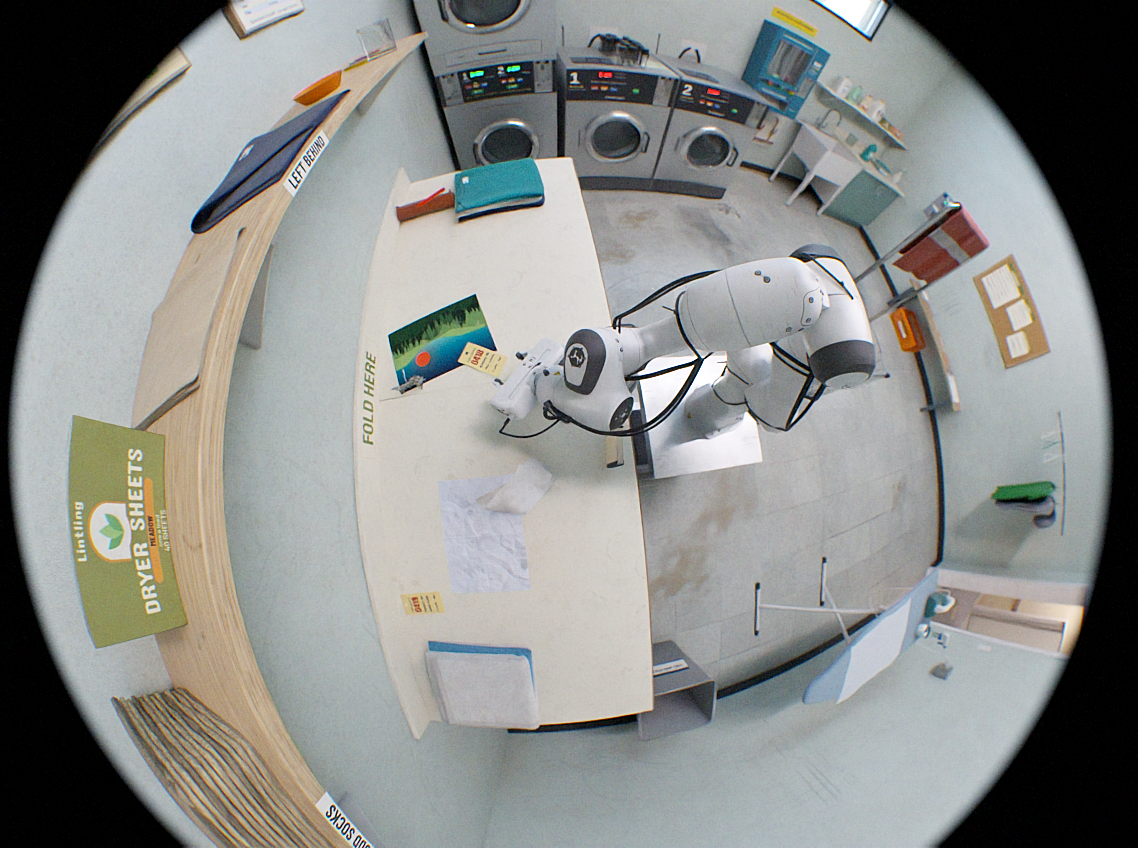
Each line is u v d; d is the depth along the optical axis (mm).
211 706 84
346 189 538
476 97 1006
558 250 846
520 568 727
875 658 663
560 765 1063
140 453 88
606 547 734
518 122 1230
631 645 698
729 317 314
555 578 724
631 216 1898
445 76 807
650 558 1592
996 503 701
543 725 1417
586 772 994
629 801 752
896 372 1768
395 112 655
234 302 140
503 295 823
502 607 713
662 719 1088
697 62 989
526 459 762
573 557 731
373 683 512
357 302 692
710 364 971
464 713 584
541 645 699
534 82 957
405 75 604
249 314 269
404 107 707
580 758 1108
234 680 94
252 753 75
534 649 697
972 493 1135
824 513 1613
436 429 772
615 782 895
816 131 1219
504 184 839
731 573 1574
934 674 513
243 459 328
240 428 325
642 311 1783
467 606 712
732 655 1497
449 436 770
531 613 711
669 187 1869
